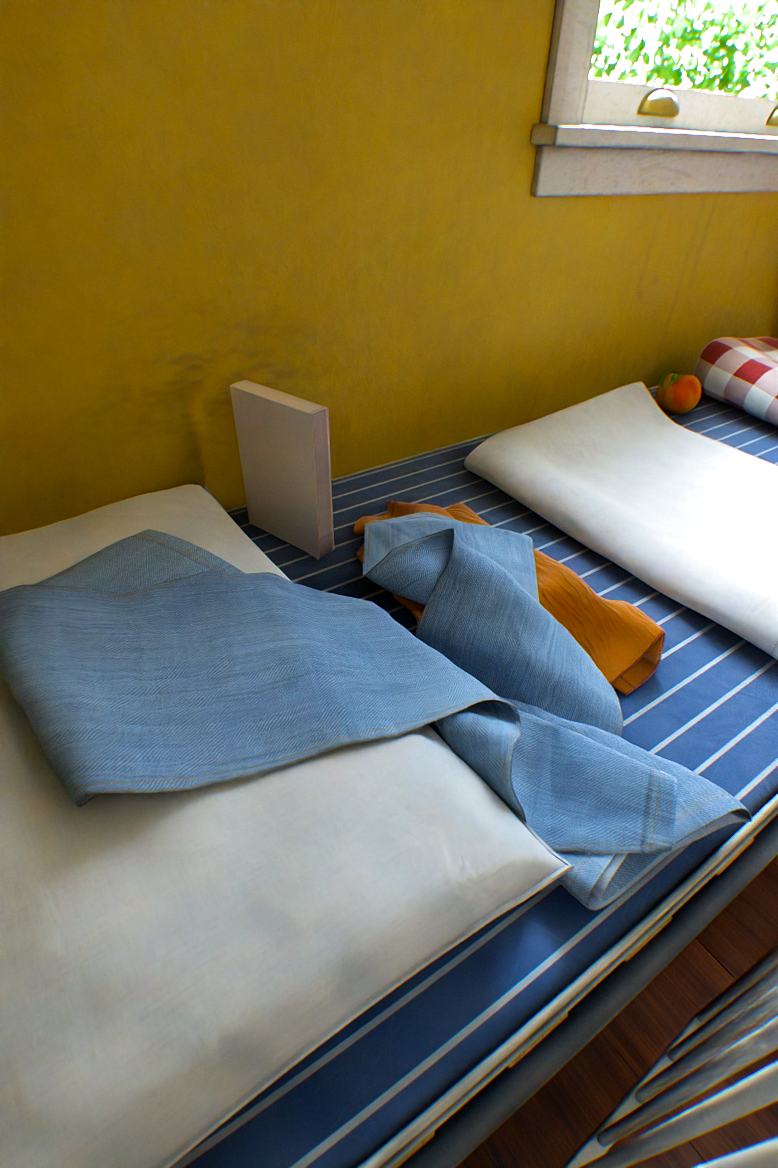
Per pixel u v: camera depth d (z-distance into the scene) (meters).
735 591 0.636
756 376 1.059
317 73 0.633
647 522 0.755
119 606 0.458
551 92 0.780
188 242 0.656
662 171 0.968
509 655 0.524
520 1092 0.396
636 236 1.035
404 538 0.640
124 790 0.324
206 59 0.573
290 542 0.756
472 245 0.861
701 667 0.604
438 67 0.698
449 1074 0.344
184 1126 0.270
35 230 0.573
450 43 0.690
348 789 0.368
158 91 0.566
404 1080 0.338
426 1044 0.352
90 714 0.356
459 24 0.684
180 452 0.785
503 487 0.832
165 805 0.341
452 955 0.391
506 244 0.893
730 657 0.616
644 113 0.946
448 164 0.773
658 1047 0.696
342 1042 0.352
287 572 0.711
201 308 0.702
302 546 0.743
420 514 0.716
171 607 0.465
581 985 0.383
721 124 1.055
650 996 0.739
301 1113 0.324
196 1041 0.274
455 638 0.537
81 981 0.274
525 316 0.993
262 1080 0.292
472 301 0.916
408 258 0.816
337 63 0.638
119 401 0.707
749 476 0.889
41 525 0.733
